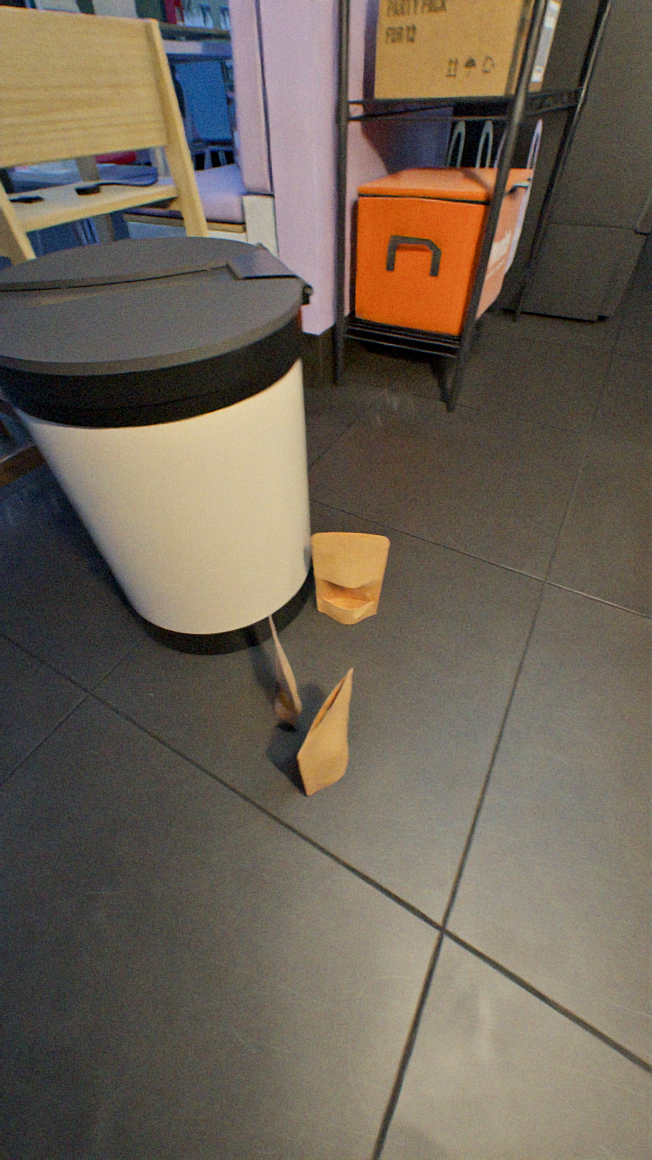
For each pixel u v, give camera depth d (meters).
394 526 0.939
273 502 0.564
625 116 1.282
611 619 0.764
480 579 0.833
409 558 0.875
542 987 0.457
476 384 1.369
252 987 0.463
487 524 0.936
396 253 1.097
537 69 0.965
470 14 0.793
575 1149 0.387
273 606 0.704
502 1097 0.408
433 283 1.100
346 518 0.961
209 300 0.461
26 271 0.558
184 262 0.567
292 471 0.575
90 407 0.394
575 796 0.577
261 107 0.985
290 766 0.612
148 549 0.544
